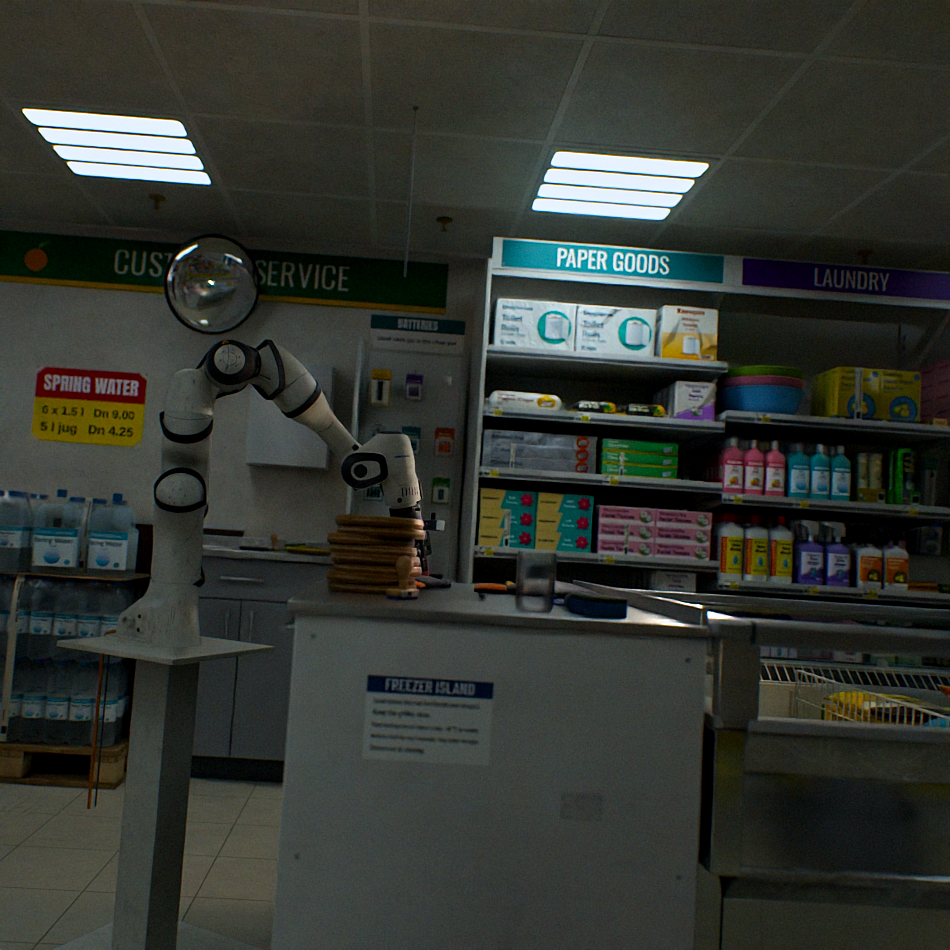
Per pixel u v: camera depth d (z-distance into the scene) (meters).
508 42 2.316
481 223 3.630
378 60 2.445
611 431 3.760
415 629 1.361
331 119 2.809
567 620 1.365
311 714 1.347
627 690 1.367
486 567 3.893
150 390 3.939
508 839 1.345
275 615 3.425
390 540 1.647
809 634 1.365
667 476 3.511
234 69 2.544
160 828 1.878
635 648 1.372
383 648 1.358
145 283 3.963
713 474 3.656
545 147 2.902
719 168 2.975
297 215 3.674
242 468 3.930
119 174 3.345
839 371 3.570
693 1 2.096
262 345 2.036
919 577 3.959
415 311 3.999
